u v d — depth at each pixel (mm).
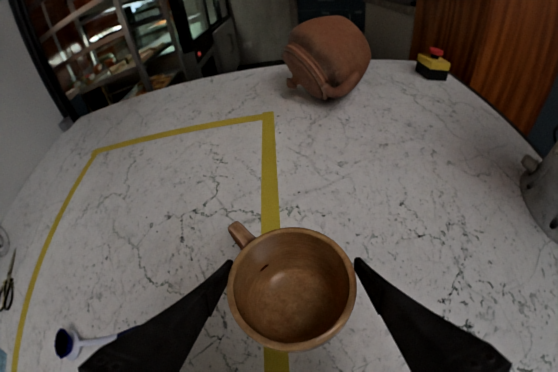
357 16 2049
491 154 285
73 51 923
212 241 242
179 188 303
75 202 308
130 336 56
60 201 315
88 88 795
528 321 118
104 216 280
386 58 1114
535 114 604
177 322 73
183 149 365
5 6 196
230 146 354
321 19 319
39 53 377
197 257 229
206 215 267
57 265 221
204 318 97
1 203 300
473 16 423
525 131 683
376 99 417
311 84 363
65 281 205
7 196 323
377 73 510
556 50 365
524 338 108
